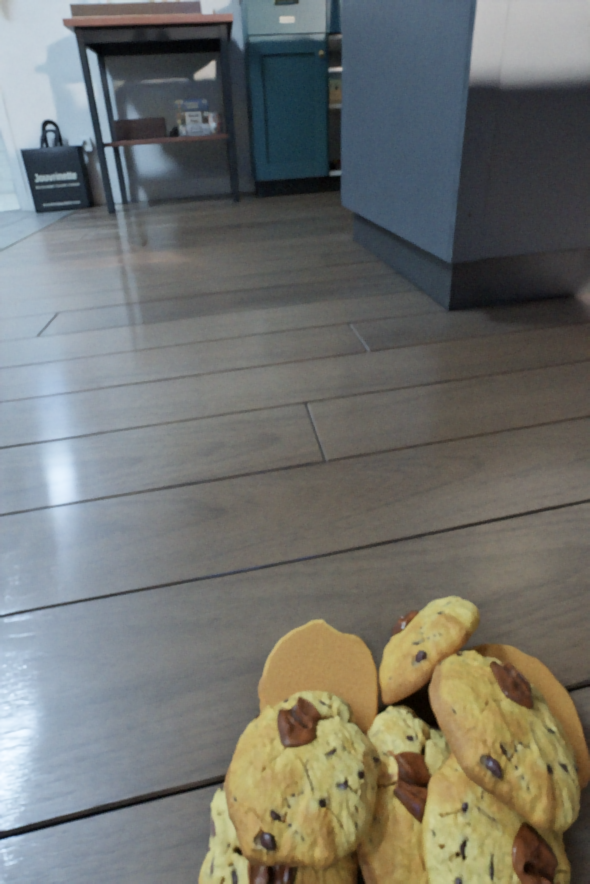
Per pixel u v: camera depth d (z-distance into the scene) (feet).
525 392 2.096
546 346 2.502
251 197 9.290
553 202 2.761
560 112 2.557
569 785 0.677
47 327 3.231
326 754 0.722
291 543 1.405
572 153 2.662
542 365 2.315
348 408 2.060
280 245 5.115
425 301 3.241
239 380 2.354
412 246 3.540
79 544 1.444
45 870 0.792
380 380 2.270
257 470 1.716
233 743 0.945
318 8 7.941
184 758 0.926
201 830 0.827
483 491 1.550
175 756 0.930
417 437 1.842
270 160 8.789
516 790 0.650
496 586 1.231
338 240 5.173
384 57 3.493
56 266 4.899
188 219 7.211
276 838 0.650
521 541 1.358
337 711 0.803
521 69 2.431
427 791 0.742
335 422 1.968
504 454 1.714
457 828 0.673
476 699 0.720
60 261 5.106
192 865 0.787
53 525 1.523
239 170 10.106
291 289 3.660
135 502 1.601
